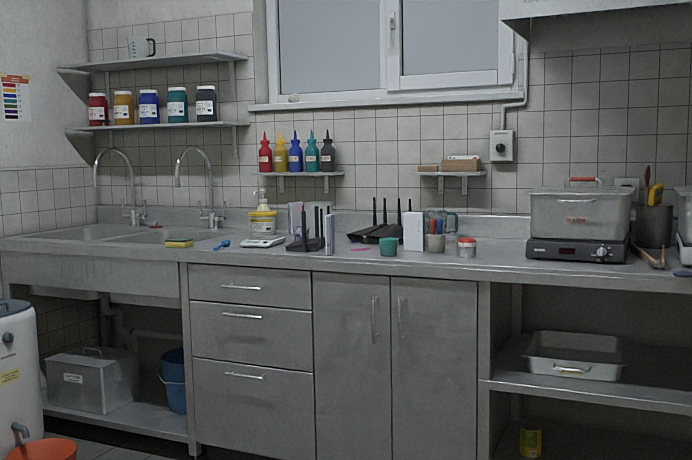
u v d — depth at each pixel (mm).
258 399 2565
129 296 2852
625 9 2381
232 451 2737
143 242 3123
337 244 2646
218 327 2601
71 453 2663
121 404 3059
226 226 3270
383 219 2786
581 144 2574
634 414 2620
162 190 3426
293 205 2969
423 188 2855
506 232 2715
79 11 3453
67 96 3401
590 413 2689
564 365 2191
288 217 2975
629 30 2464
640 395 2032
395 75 2948
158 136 3394
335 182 3021
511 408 2754
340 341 2389
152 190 3452
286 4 3180
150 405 3075
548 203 2199
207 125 3104
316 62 3152
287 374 2497
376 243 2640
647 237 2388
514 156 2683
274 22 3184
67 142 3411
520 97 2623
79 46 3461
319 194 3061
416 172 2735
